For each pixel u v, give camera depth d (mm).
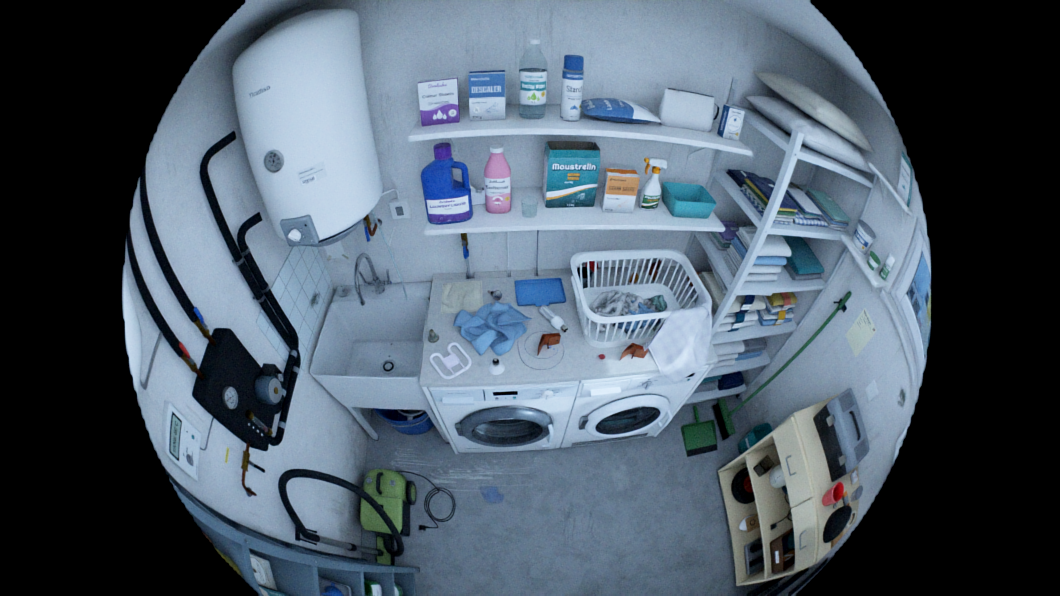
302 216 877
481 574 1434
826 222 1139
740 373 2112
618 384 1432
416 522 1629
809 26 398
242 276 931
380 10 817
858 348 1092
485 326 1463
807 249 1404
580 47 1004
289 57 553
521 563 1493
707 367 1431
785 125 903
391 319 1749
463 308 1566
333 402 1593
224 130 708
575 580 1411
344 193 923
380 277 1708
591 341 1415
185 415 526
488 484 1833
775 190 963
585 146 1234
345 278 1689
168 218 502
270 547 423
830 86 943
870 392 940
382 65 980
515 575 1438
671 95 999
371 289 1699
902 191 597
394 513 1480
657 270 1766
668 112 1036
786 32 781
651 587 1329
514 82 1095
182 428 465
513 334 1437
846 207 1143
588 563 1485
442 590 1336
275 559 525
